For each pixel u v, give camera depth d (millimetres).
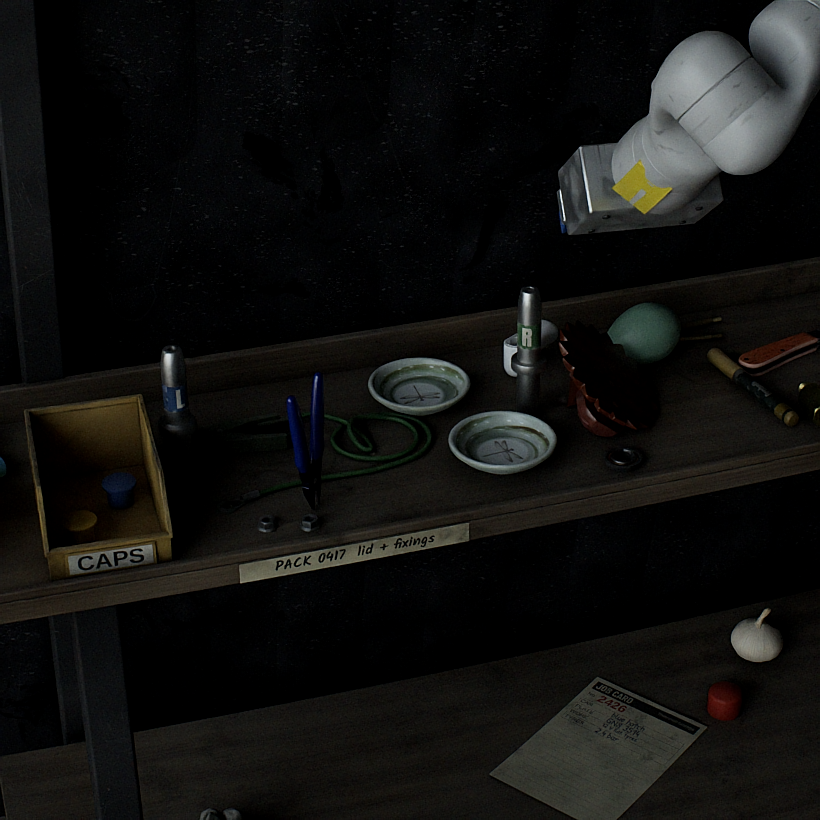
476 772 1908
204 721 1997
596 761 1916
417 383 1725
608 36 1719
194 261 1732
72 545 1445
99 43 1565
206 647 2049
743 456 1586
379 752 1943
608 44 1724
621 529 2132
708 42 1245
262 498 1563
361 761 1930
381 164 1729
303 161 1702
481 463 1563
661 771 1897
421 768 1917
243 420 1657
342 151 1708
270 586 2022
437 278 1830
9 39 1479
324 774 1912
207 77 1620
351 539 1496
